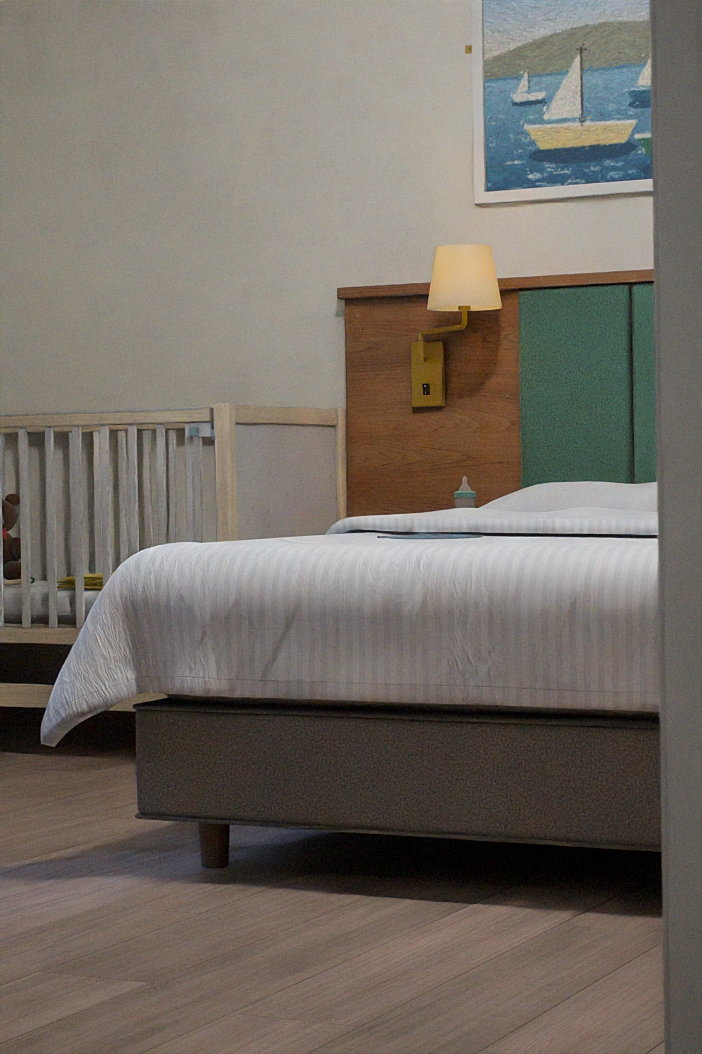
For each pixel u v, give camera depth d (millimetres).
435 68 5918
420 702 3765
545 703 3665
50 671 6520
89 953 3404
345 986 3155
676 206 1201
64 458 6478
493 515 4811
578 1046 2805
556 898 3776
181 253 6283
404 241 5972
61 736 4022
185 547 4044
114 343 6391
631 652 3596
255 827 4594
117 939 3503
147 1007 3051
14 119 6526
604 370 5660
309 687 3859
